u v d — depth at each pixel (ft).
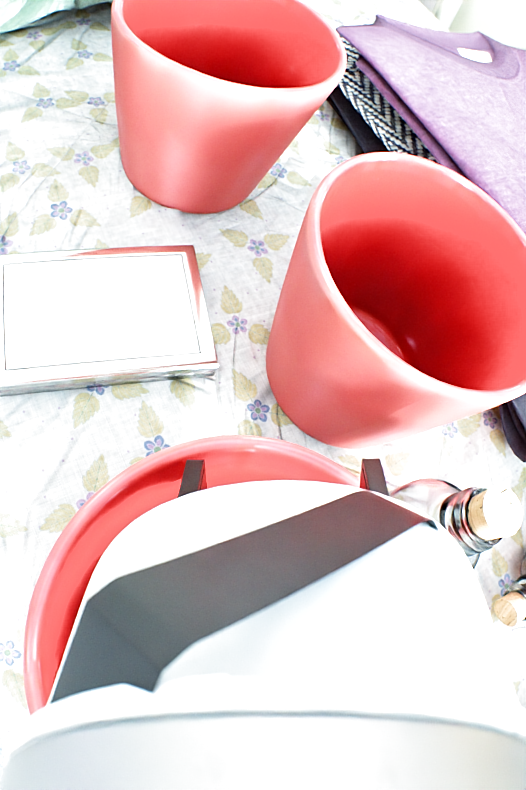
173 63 0.618
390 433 0.708
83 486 0.707
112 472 0.727
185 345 0.781
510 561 0.863
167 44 0.842
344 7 1.414
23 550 0.651
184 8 0.793
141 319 0.776
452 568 0.279
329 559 0.228
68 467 0.710
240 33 0.852
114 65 0.707
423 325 0.879
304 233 0.587
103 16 1.093
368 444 0.791
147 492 0.453
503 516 0.489
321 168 1.081
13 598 0.625
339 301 0.547
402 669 0.202
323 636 0.215
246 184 0.875
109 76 1.013
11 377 0.687
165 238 0.896
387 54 0.919
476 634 0.242
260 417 0.826
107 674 0.166
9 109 0.904
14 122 0.895
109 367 0.735
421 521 0.281
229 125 0.699
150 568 0.197
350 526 0.262
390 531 0.263
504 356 0.706
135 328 0.768
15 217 0.822
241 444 0.456
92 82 0.993
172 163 0.794
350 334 0.551
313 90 0.677
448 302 0.827
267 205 0.994
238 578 0.203
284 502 0.294
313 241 0.568
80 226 0.853
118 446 0.742
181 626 0.169
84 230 0.853
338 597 0.235
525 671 0.793
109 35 1.069
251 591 0.196
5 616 0.614
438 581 0.261
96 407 0.753
